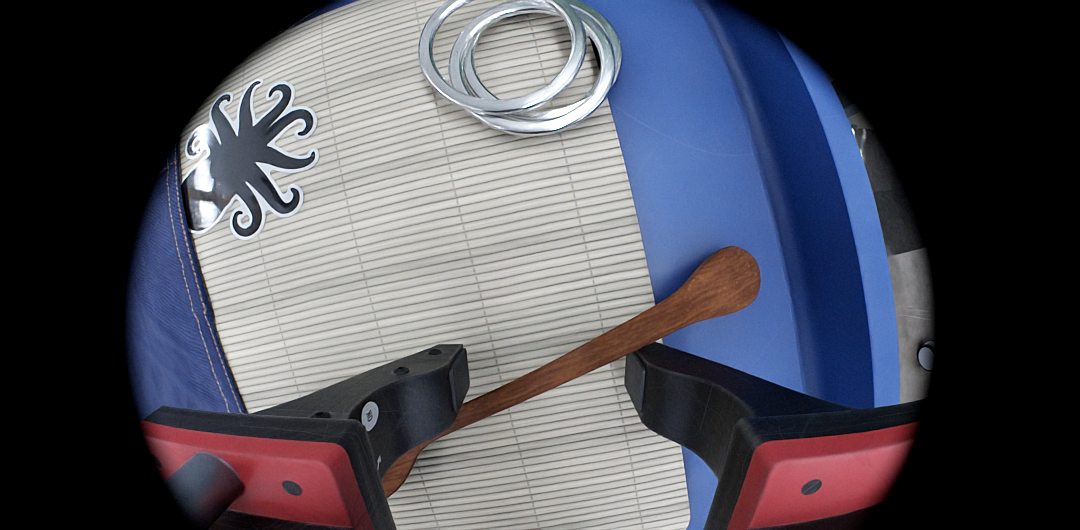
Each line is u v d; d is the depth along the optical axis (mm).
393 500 131
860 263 91
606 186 116
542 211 118
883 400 94
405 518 132
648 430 125
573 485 128
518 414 126
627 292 120
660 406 92
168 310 124
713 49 112
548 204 118
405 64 114
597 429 125
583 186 117
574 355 104
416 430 93
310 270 123
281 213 121
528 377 105
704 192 118
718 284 107
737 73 112
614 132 114
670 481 126
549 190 117
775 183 115
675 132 117
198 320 124
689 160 117
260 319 126
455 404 101
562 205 118
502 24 112
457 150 117
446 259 121
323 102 117
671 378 88
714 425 80
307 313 125
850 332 101
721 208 119
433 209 119
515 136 116
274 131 118
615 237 118
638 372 99
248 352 127
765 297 121
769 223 118
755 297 112
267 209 121
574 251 119
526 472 128
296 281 124
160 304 124
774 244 119
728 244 120
